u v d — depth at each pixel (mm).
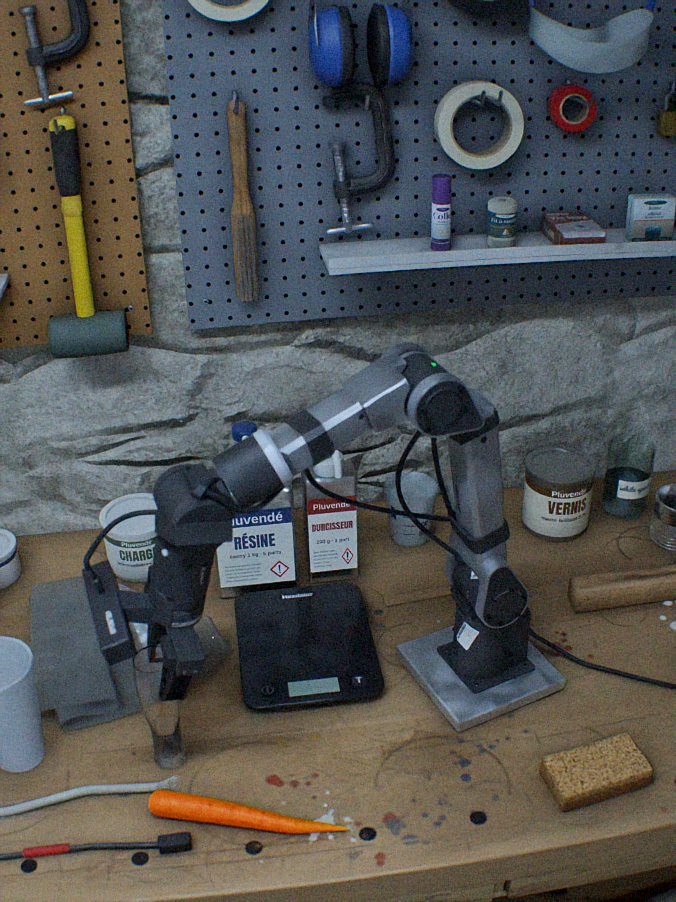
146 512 1011
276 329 1398
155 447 1467
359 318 1407
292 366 1431
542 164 1299
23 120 1175
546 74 1235
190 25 1146
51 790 1079
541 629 1296
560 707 1174
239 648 1257
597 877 1141
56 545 1484
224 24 1151
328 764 1112
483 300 1392
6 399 1393
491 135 1270
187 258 1302
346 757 1120
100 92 1172
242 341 1400
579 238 1262
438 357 1456
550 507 1430
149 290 1342
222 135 1224
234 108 1197
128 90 1199
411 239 1325
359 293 1362
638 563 1408
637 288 1414
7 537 1412
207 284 1325
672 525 1403
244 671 1220
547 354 1478
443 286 1373
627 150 1303
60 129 1136
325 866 991
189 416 1449
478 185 1304
